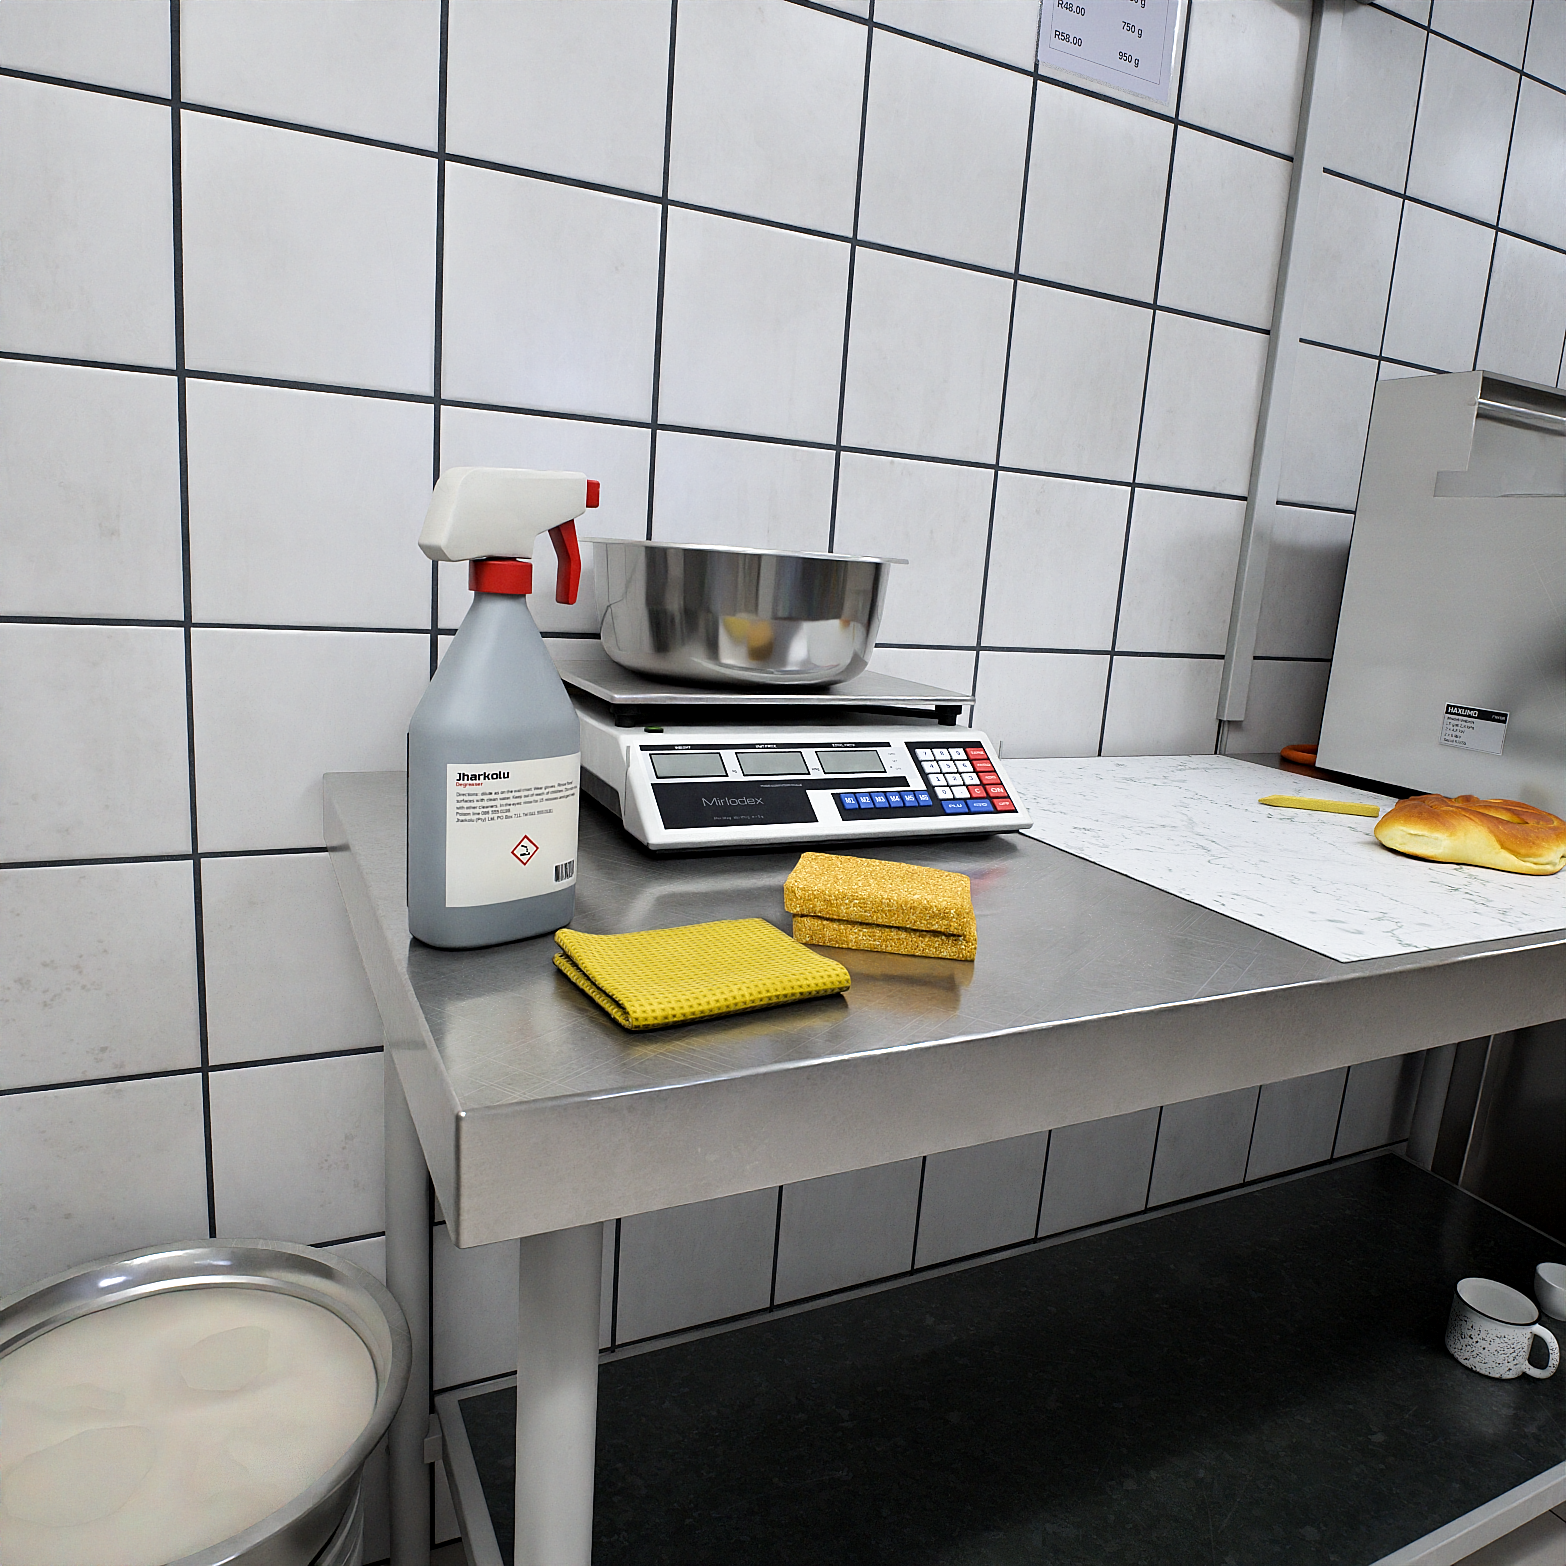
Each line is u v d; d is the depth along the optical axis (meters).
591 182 1.003
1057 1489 1.089
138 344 0.878
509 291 0.991
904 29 1.098
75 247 0.847
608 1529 1.010
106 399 0.877
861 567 0.897
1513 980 0.733
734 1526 1.023
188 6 0.845
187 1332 0.933
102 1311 0.954
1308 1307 1.395
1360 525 1.290
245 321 0.907
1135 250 1.271
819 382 1.138
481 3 0.932
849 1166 0.519
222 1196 1.047
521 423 1.019
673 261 1.048
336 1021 1.060
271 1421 0.852
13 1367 0.883
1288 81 1.316
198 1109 1.021
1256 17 1.277
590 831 0.860
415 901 0.597
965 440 1.226
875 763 0.906
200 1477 0.796
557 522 0.599
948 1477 1.096
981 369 1.216
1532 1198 1.747
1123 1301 1.385
